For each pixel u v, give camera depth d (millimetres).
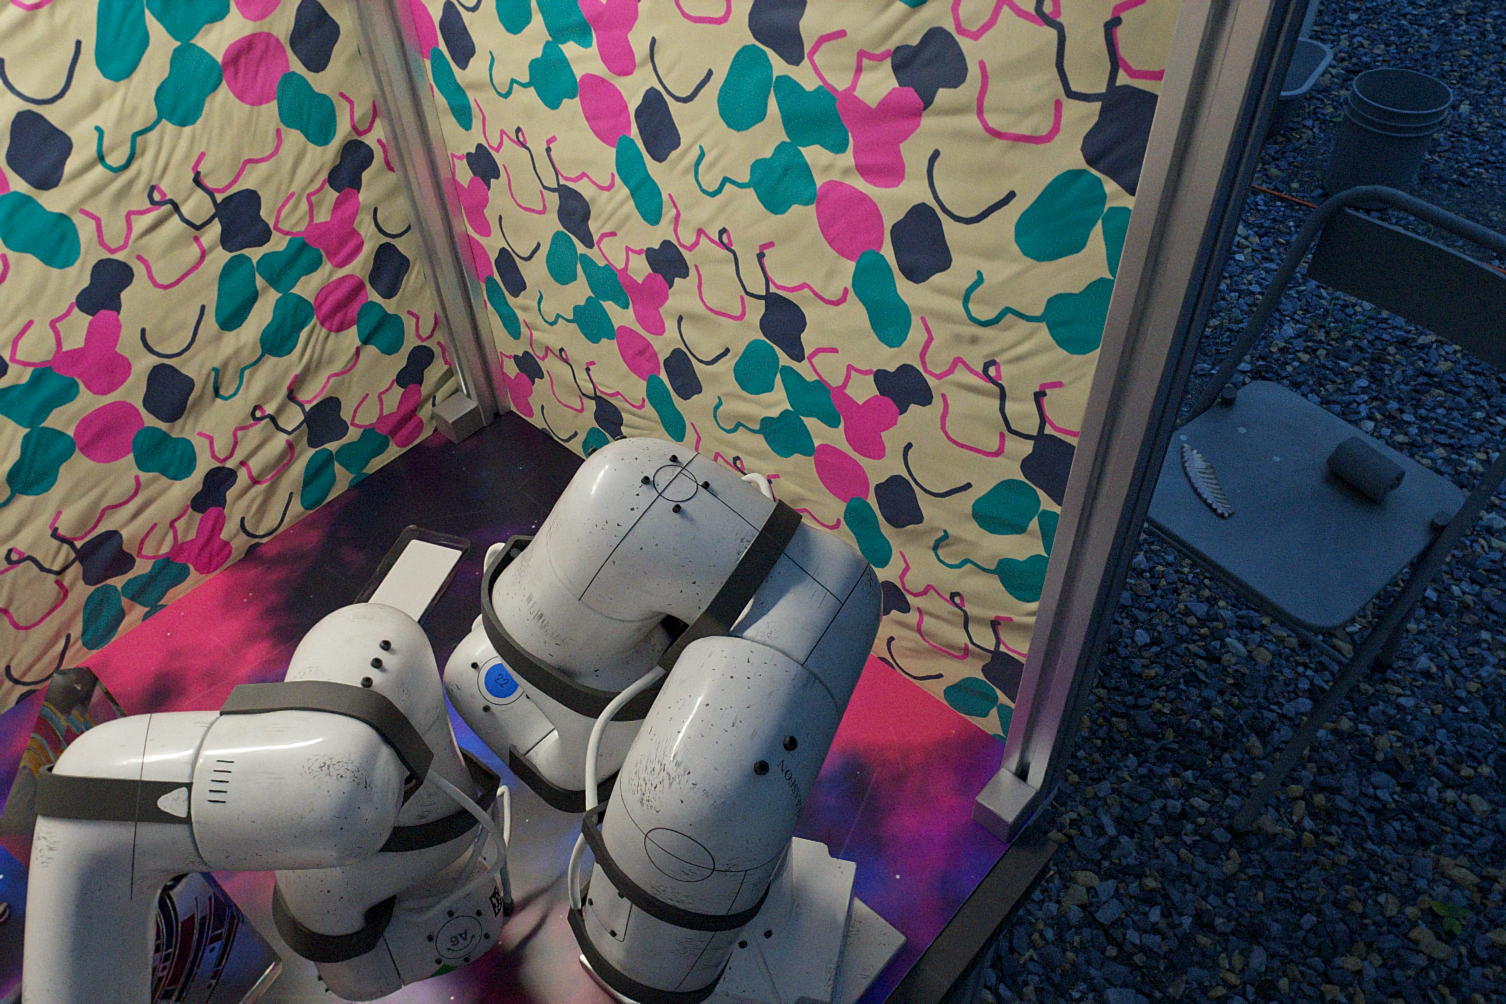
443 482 1278
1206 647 2015
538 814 996
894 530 955
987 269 723
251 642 1135
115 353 1002
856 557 547
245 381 1113
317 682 592
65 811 550
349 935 702
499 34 943
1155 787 1835
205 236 1012
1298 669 1974
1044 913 1704
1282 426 1729
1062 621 821
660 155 886
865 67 699
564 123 951
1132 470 680
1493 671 1950
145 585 1139
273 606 1166
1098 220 646
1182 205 570
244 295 1068
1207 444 1709
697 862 475
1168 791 1832
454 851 722
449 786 624
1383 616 1613
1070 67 604
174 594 1171
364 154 1092
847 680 520
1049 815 1807
